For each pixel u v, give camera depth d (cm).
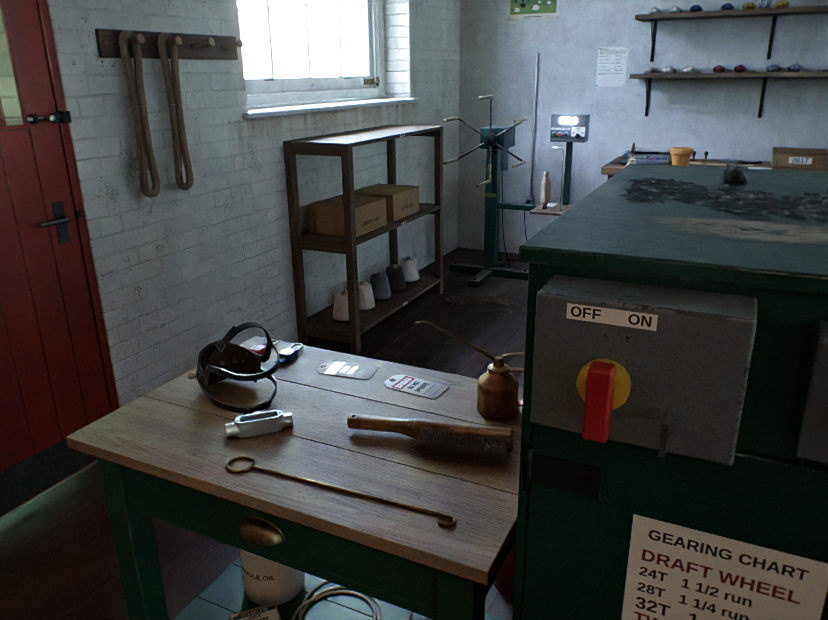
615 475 77.4
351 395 149.4
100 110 250.7
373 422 131.4
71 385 255.8
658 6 469.4
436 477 118.5
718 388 61.9
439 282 467.2
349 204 344.8
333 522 107.0
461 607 104.7
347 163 337.9
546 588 86.7
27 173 228.7
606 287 68.1
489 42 529.0
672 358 63.0
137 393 285.6
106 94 252.1
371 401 146.4
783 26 440.9
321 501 112.3
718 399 62.2
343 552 114.1
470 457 124.5
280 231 360.2
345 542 113.1
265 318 358.7
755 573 73.4
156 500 133.7
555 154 532.6
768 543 71.7
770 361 66.2
